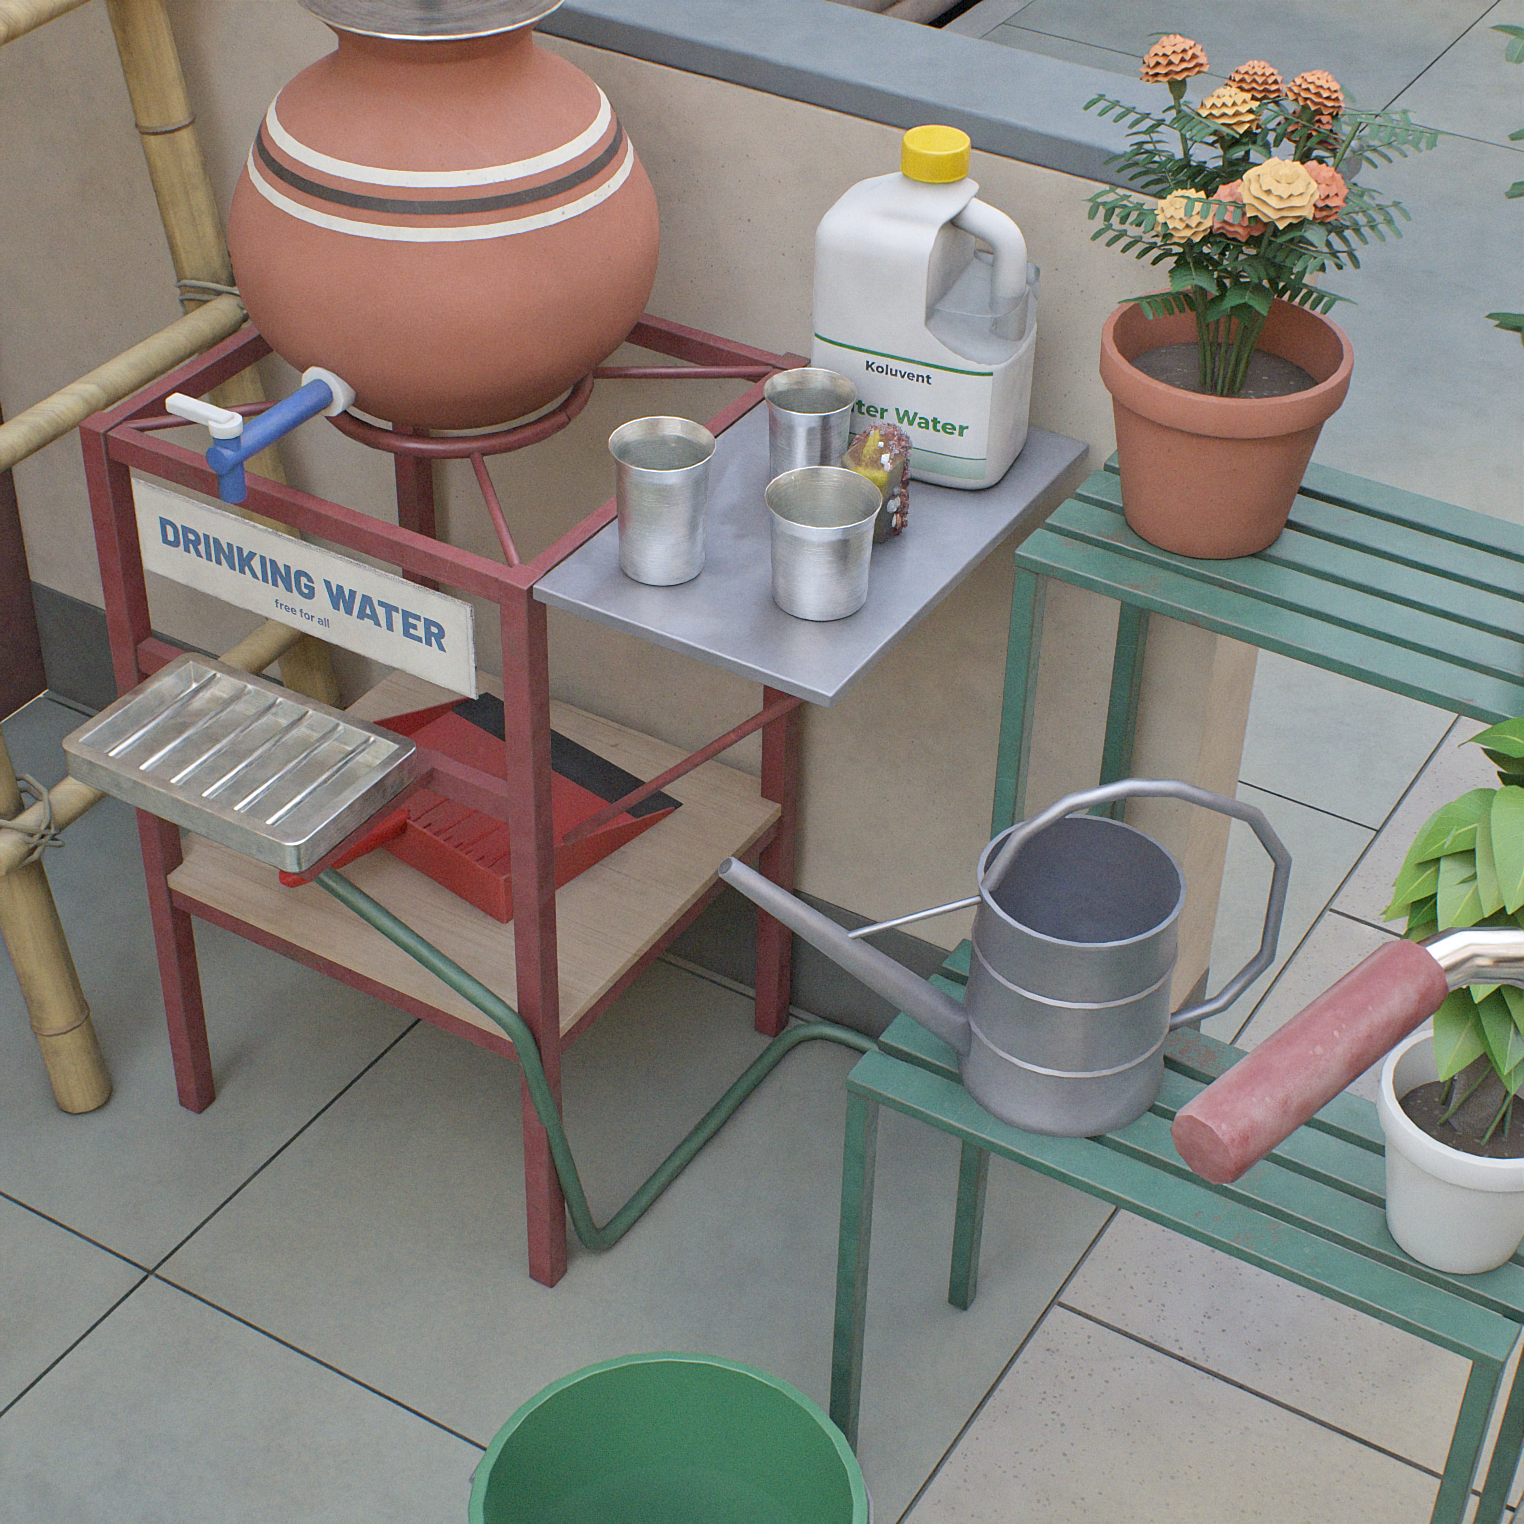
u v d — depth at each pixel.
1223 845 2.302
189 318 2.308
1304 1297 2.279
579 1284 2.274
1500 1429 2.002
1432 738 2.912
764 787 2.352
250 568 1.991
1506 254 3.832
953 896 2.368
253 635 2.456
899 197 1.867
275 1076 2.464
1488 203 3.962
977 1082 1.851
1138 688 2.099
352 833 1.941
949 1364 2.214
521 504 2.400
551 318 1.881
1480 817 1.560
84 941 2.605
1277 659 3.024
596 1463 1.938
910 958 2.435
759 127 2.057
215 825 1.914
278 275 1.880
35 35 2.420
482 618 2.504
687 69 2.064
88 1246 2.296
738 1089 2.437
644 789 1.947
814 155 2.044
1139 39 4.422
